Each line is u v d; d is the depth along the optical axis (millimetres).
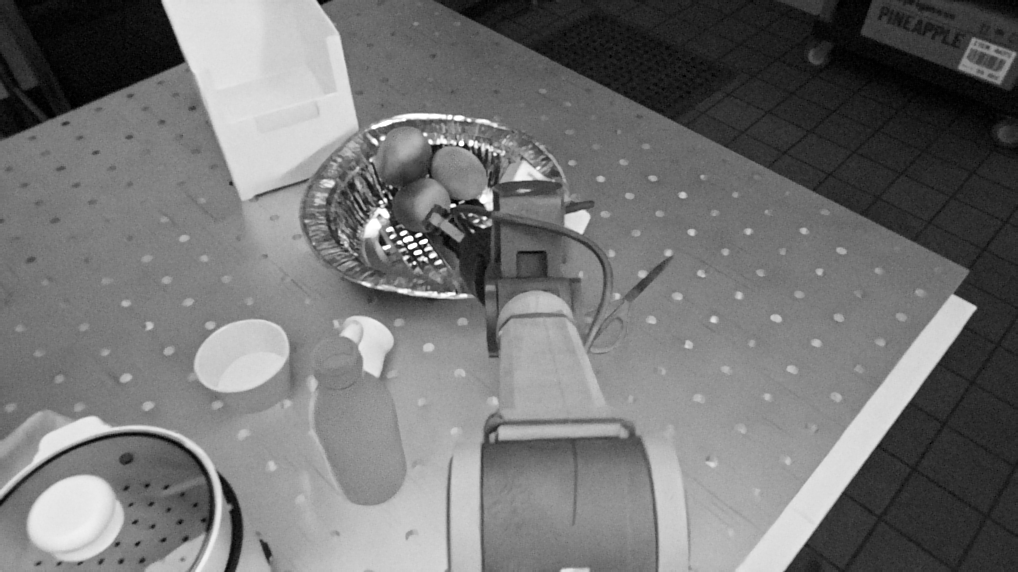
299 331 858
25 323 868
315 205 899
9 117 1859
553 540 251
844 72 2703
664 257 935
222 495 553
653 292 895
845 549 1507
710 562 673
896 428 1697
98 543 486
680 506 253
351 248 935
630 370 818
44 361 831
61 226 981
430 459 745
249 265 930
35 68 1770
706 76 2668
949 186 2269
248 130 947
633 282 907
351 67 1240
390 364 825
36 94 2418
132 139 1108
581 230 697
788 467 737
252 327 805
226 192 1025
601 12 3005
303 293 898
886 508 1566
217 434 766
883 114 2525
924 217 2176
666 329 857
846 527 1539
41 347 844
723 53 2796
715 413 780
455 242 692
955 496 1583
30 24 1843
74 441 553
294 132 980
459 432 778
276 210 999
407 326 862
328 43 920
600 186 1029
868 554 1500
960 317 870
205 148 1093
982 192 2249
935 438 1679
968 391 1764
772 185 1028
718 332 853
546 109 1154
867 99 2586
